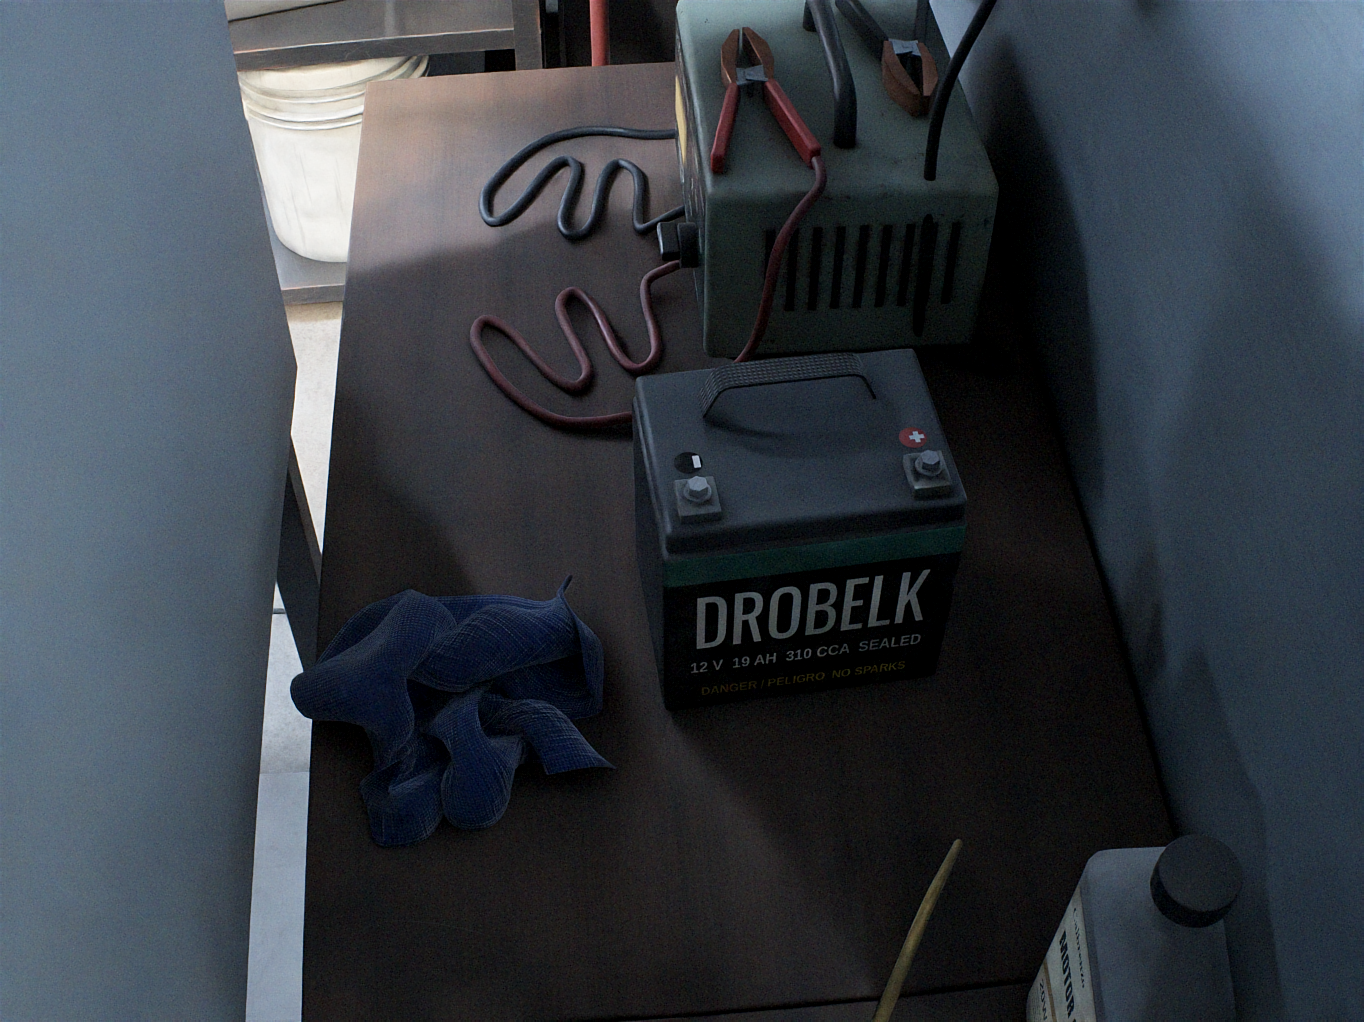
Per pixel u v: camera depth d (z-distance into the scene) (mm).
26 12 635
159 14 867
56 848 635
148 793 786
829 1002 881
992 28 1263
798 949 900
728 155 1103
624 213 1318
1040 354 1211
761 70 1137
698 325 1231
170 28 894
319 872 929
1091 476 1105
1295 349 755
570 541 1094
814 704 1010
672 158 1367
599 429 1161
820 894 923
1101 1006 707
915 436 927
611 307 1244
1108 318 1043
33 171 651
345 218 2423
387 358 1208
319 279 2466
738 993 882
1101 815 956
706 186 1086
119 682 752
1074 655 1034
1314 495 744
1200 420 891
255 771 1047
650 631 1038
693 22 1214
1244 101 785
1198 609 912
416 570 1077
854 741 992
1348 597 712
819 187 1064
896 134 1121
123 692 758
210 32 1001
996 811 959
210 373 988
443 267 1275
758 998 880
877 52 1176
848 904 919
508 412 1171
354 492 1121
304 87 2212
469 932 906
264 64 2141
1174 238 909
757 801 964
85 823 678
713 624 942
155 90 861
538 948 900
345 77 2214
